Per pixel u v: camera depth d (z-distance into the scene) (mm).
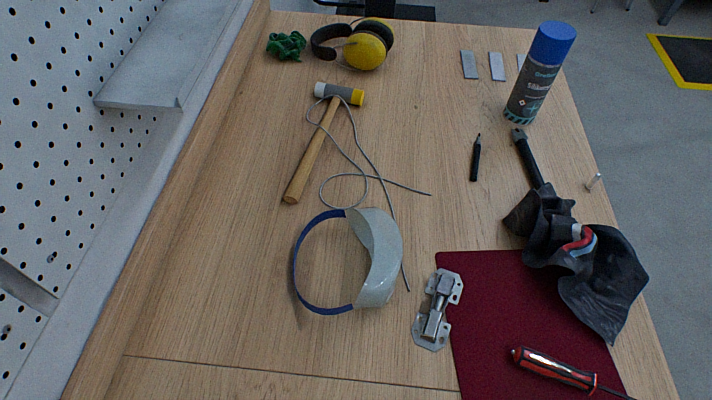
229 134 780
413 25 1033
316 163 741
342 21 1036
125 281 528
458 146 776
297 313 570
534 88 741
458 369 527
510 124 817
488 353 541
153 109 428
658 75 2447
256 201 686
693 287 1604
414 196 701
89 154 430
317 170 731
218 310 570
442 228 662
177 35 503
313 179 718
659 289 1595
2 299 342
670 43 2643
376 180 720
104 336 488
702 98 2325
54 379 439
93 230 448
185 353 534
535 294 593
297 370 524
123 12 465
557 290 598
